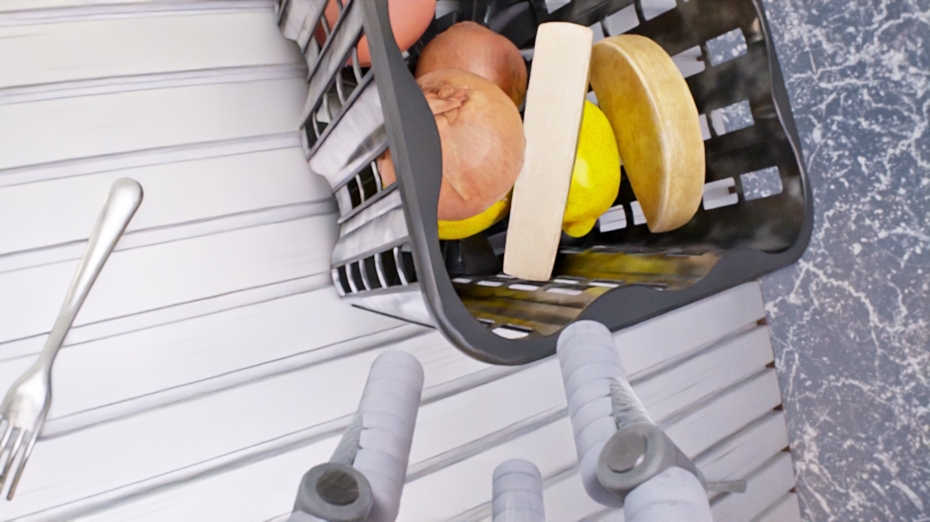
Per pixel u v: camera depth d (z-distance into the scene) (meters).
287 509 0.370
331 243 0.403
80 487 0.316
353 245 0.348
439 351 0.433
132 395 0.335
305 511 0.108
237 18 0.387
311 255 0.396
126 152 0.348
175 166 0.360
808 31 0.525
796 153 0.366
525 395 0.464
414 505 0.411
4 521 0.295
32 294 0.315
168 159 0.370
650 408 0.526
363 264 0.331
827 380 0.574
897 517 0.530
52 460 0.311
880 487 0.542
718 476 0.561
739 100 0.381
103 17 0.358
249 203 0.380
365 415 0.135
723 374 0.578
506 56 0.392
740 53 0.587
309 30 0.359
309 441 0.386
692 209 0.399
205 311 0.372
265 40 0.395
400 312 0.313
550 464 0.469
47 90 0.337
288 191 0.393
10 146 0.316
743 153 0.392
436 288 0.234
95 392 0.326
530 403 0.466
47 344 0.310
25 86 0.324
